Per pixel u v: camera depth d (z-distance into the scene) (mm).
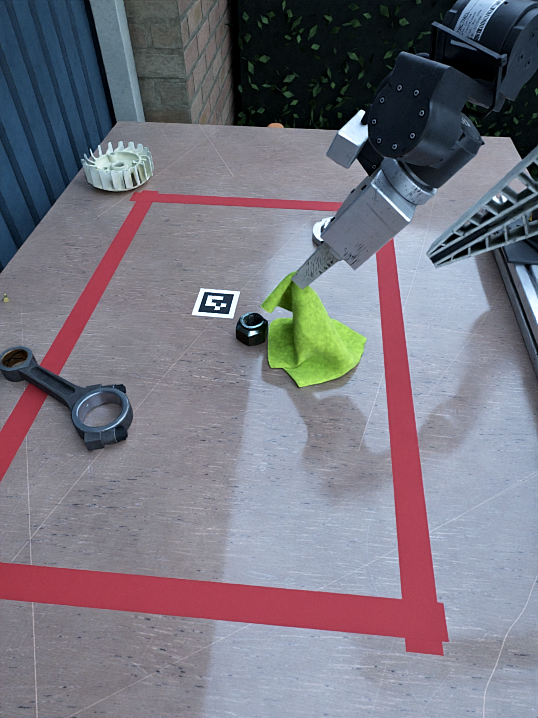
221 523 506
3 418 595
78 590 461
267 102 2286
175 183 988
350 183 989
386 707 400
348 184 986
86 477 541
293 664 421
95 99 1387
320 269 568
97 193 961
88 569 474
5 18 967
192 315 721
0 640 433
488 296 751
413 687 409
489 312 726
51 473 545
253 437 577
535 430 584
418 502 522
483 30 389
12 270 794
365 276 784
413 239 855
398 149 396
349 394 621
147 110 1544
